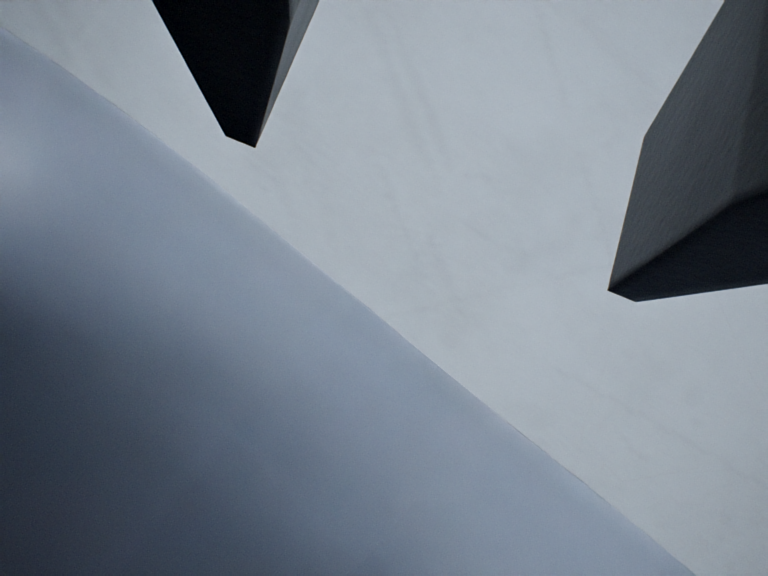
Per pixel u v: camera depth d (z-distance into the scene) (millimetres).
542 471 150
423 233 227
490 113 224
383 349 154
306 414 148
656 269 69
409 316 231
